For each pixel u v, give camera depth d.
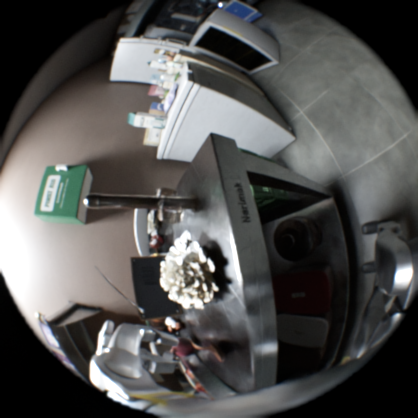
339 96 0.456
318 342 0.270
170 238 0.338
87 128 0.691
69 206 0.425
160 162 0.939
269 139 0.846
